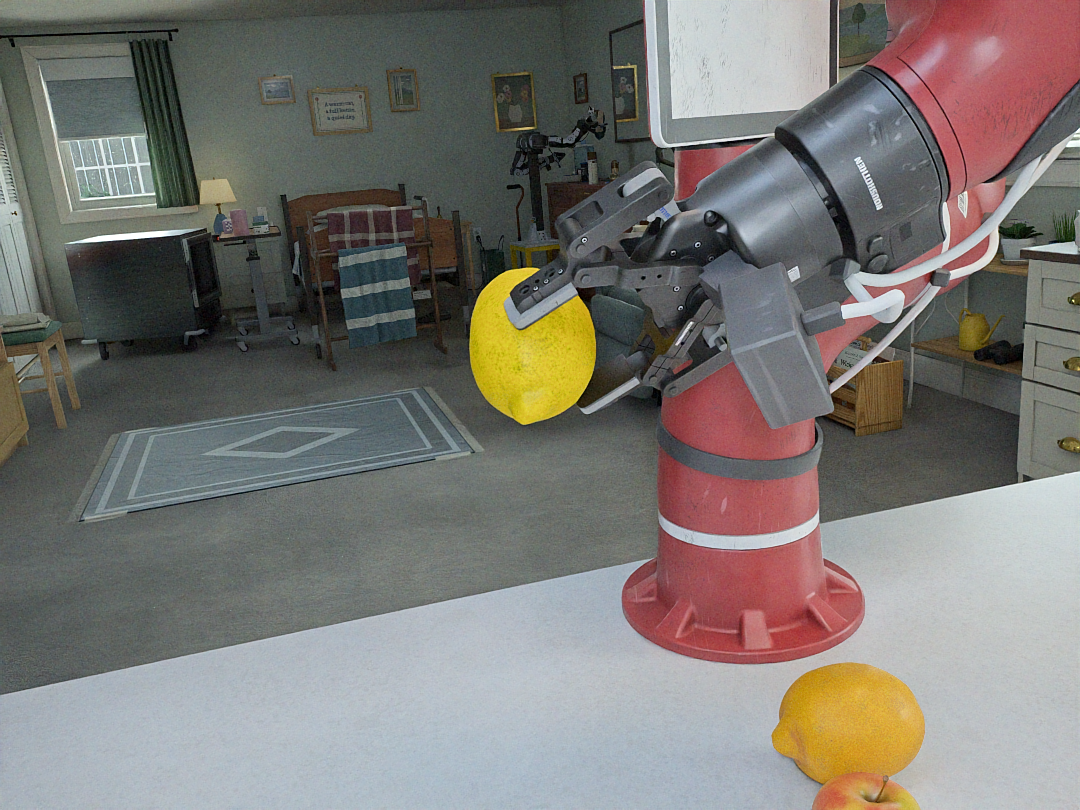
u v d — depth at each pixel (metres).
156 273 6.134
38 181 7.000
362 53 7.443
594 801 0.601
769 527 0.746
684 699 0.700
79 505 3.529
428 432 4.049
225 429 4.368
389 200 7.675
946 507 0.998
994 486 2.981
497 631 0.821
